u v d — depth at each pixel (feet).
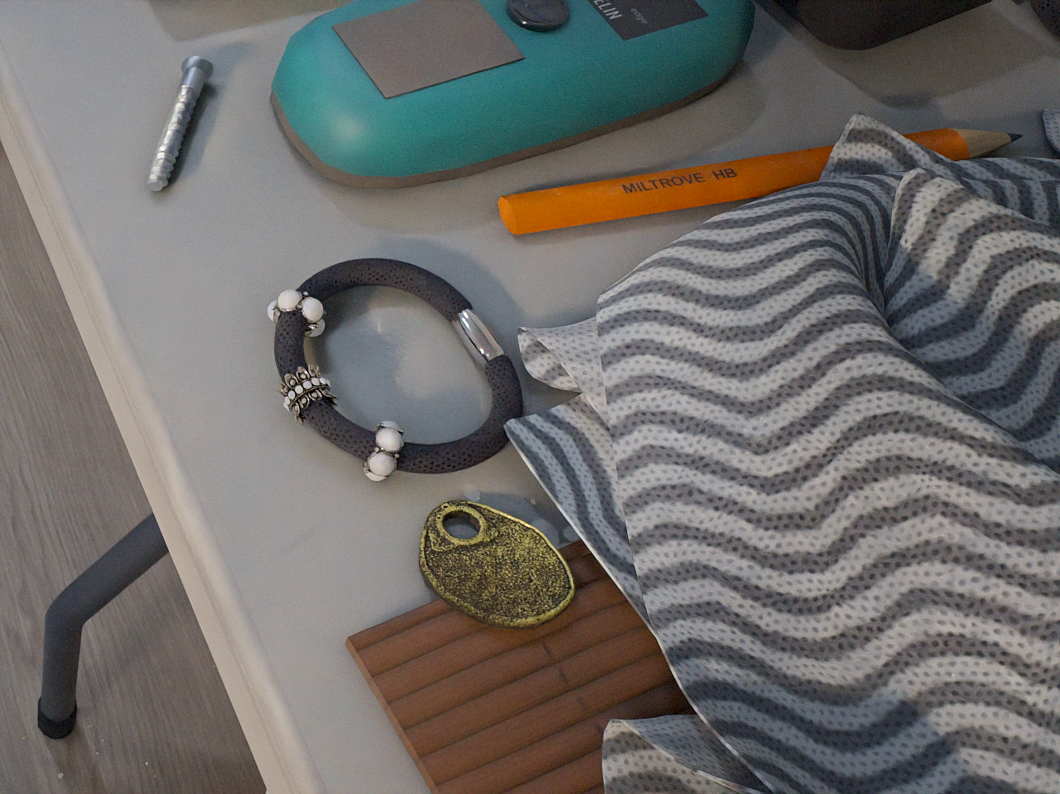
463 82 1.364
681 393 1.207
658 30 1.406
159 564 3.817
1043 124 1.465
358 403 1.270
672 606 1.113
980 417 1.077
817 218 1.270
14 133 1.532
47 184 1.431
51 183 1.427
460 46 1.389
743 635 1.094
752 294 1.226
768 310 1.209
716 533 1.141
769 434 1.157
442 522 1.190
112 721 3.569
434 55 1.382
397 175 1.379
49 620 3.028
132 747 3.531
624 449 1.196
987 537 1.044
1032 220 1.240
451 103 1.351
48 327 4.260
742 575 1.118
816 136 1.459
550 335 1.270
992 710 1.022
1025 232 1.232
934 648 1.046
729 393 1.190
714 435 1.179
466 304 1.303
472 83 1.363
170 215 1.393
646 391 1.217
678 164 1.435
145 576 3.796
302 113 1.394
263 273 1.353
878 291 1.292
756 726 1.047
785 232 1.261
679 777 1.060
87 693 3.610
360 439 1.206
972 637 1.036
